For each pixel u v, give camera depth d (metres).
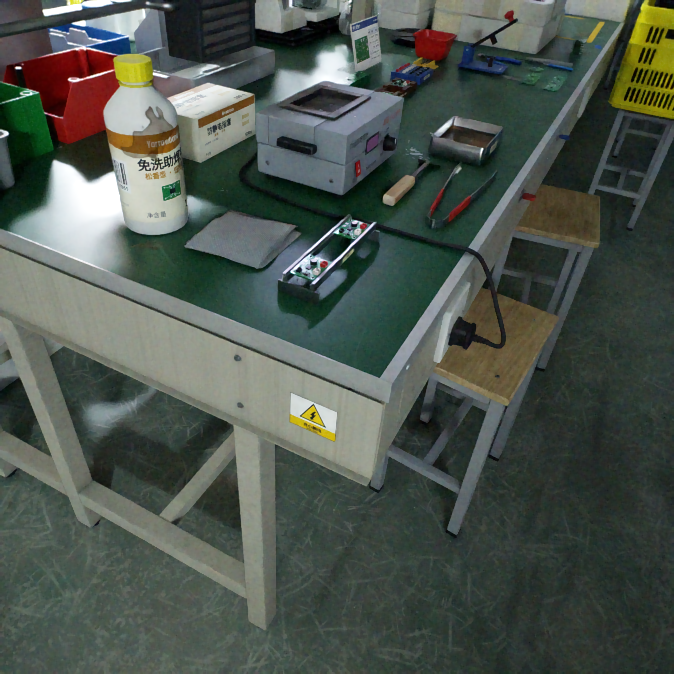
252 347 0.622
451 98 1.273
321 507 1.306
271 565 0.961
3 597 1.106
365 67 1.399
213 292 0.652
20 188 0.816
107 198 0.809
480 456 1.092
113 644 1.054
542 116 1.217
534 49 1.639
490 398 0.994
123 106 0.645
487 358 1.056
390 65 1.454
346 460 0.650
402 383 0.623
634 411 1.612
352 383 0.579
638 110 2.146
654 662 1.091
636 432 1.550
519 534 1.285
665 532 1.314
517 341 1.100
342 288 0.675
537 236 1.478
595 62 1.616
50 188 0.822
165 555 1.193
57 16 0.722
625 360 1.783
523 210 1.164
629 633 1.130
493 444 1.419
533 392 1.645
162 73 1.117
